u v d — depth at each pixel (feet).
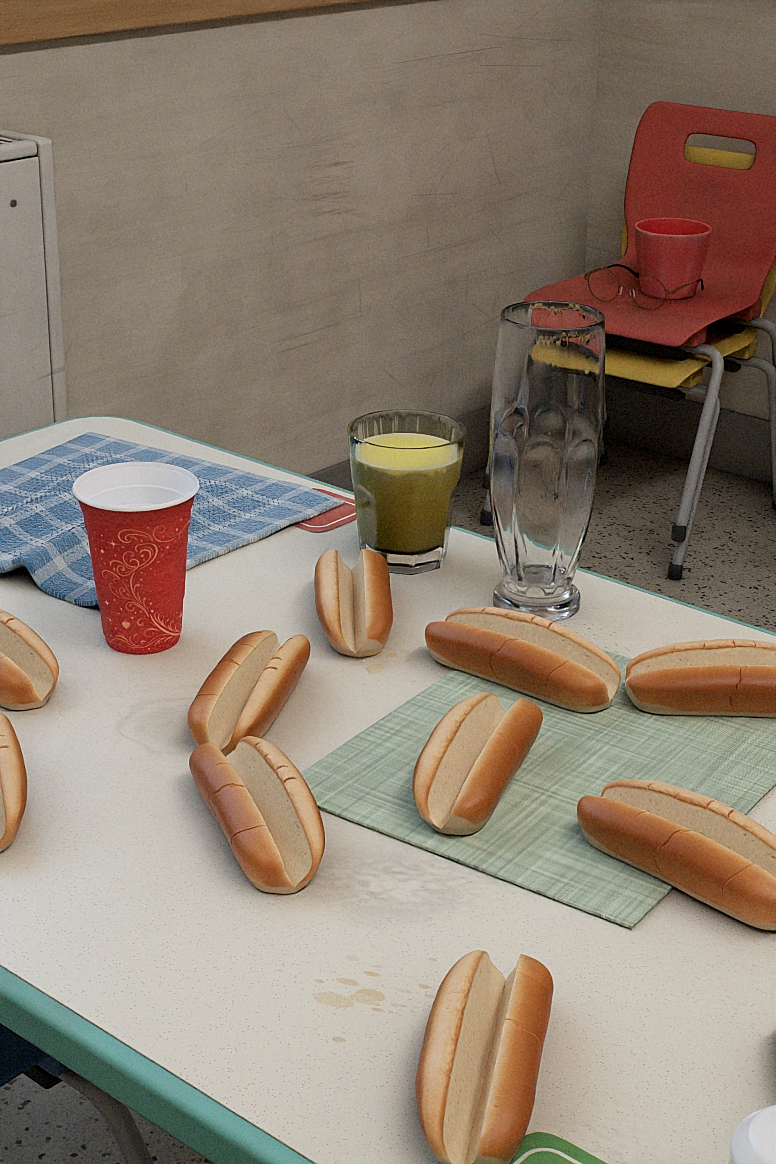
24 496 4.694
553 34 9.088
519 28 8.866
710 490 9.394
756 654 3.715
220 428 8.035
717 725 3.641
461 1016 2.616
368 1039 2.742
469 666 3.802
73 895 3.074
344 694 3.752
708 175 8.819
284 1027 2.765
